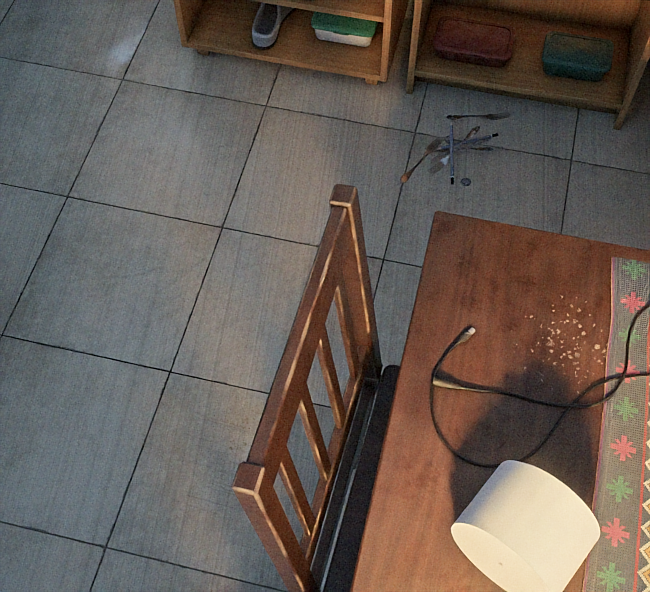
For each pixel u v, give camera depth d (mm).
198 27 2522
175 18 2637
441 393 1219
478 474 1162
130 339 2117
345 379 2059
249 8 2557
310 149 2391
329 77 2517
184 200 2314
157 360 2089
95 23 2630
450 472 1164
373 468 1482
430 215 2281
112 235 2264
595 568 1099
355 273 1295
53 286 2192
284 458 1098
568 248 1331
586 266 1315
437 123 2429
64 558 1867
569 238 1340
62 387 2058
